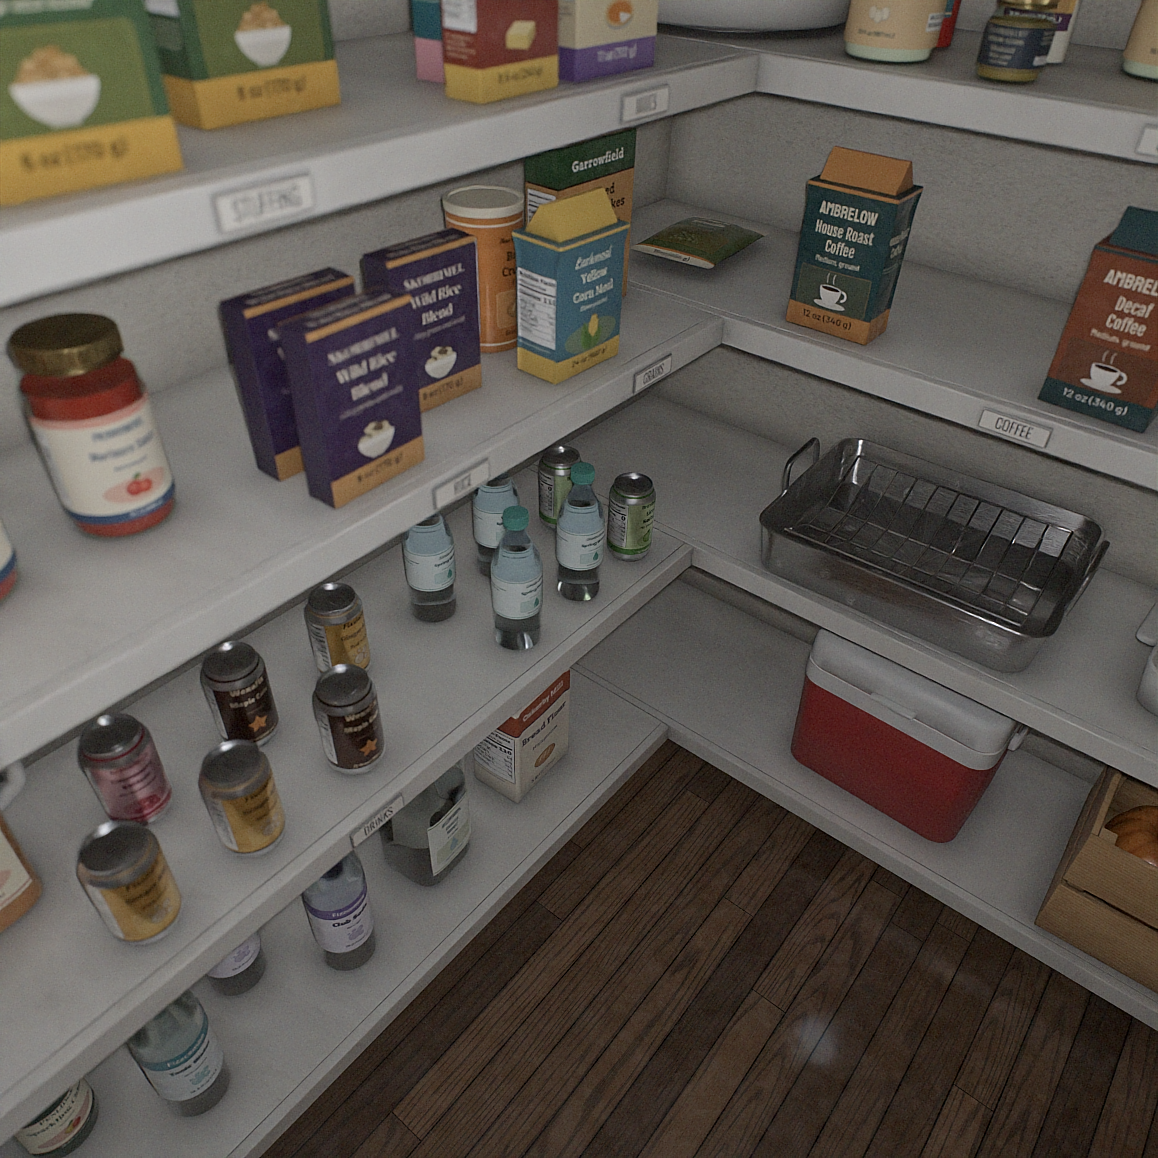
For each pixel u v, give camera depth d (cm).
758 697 168.7
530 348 98.8
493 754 143.0
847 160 101.7
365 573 129.9
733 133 140.0
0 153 49.3
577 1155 117.8
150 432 72.4
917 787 140.9
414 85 78.5
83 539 74.9
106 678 64.4
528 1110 121.8
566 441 160.0
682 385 169.6
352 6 94.3
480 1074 125.2
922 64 93.9
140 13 51.4
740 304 117.8
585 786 151.6
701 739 160.4
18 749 61.2
